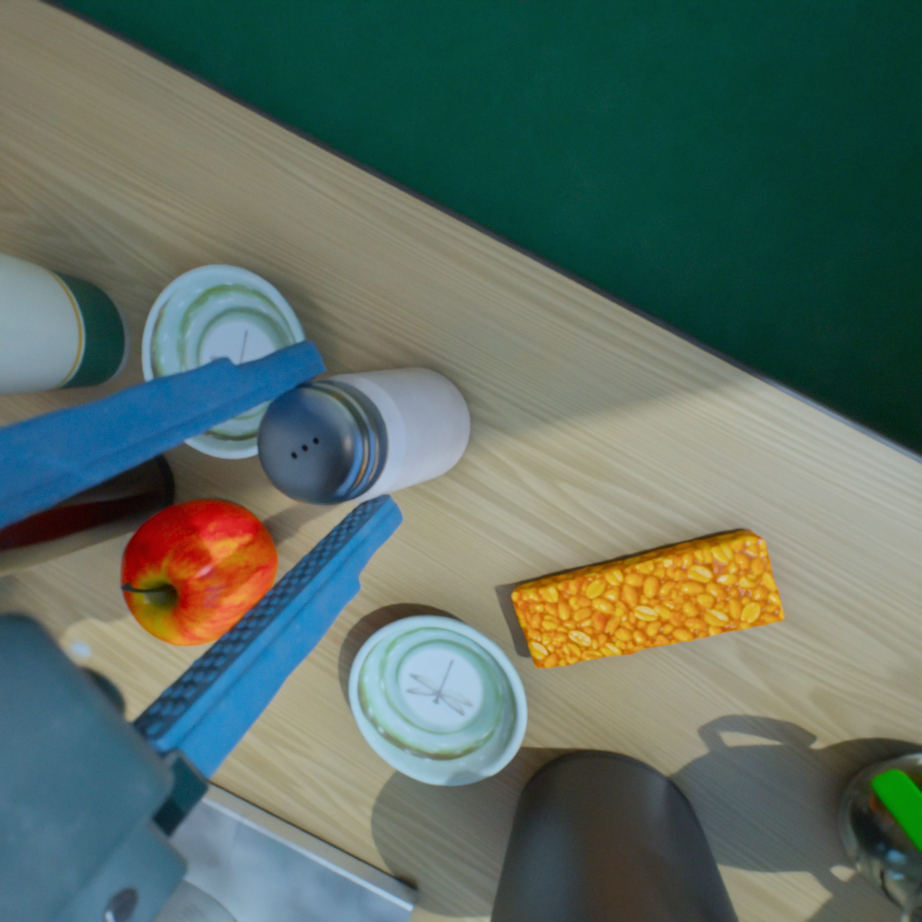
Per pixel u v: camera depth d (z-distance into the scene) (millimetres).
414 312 240
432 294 237
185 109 248
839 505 214
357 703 257
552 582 236
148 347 249
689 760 247
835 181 432
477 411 241
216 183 251
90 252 274
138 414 100
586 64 458
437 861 290
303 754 299
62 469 86
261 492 275
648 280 472
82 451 90
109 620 314
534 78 468
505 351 234
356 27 494
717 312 463
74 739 55
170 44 535
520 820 239
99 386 287
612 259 475
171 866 79
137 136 256
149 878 76
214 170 250
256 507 277
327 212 241
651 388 223
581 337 226
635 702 248
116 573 307
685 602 220
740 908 254
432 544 258
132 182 261
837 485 213
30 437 84
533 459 239
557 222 481
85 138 263
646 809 218
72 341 243
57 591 320
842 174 431
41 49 260
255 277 230
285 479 146
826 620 223
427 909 298
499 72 474
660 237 465
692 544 224
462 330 237
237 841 304
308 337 254
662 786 238
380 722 264
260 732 303
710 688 239
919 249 427
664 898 177
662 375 221
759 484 219
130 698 322
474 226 228
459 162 491
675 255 464
